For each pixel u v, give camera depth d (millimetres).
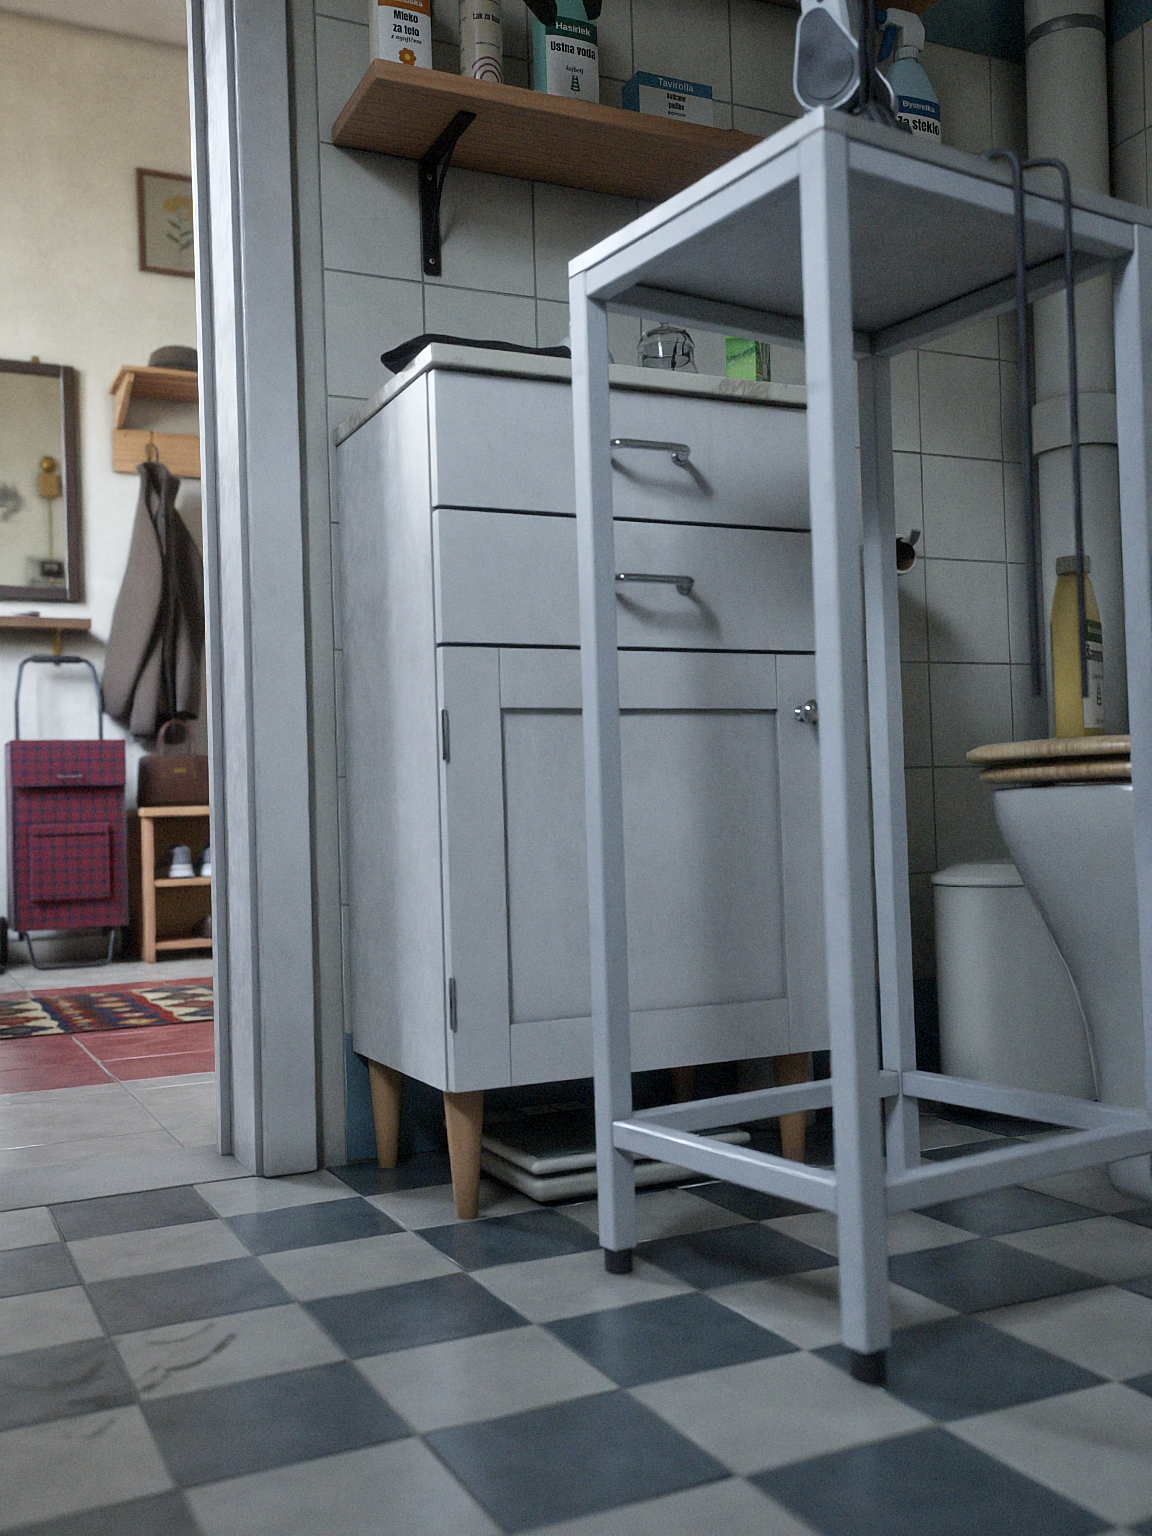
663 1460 903
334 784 1717
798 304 1392
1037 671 1092
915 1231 1368
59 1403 1028
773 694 1589
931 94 1999
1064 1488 855
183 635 4604
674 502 1545
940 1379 1018
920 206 1177
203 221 1804
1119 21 2157
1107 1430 931
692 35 1967
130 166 4754
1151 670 1217
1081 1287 1202
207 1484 896
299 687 1686
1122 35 2152
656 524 1535
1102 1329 1107
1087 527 2081
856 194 1150
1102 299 2096
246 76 1690
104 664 4579
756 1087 1816
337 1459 920
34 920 4237
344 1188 1593
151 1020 3011
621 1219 1267
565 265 1872
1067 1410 962
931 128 1994
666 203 1187
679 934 1534
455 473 1440
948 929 1893
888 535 1481
